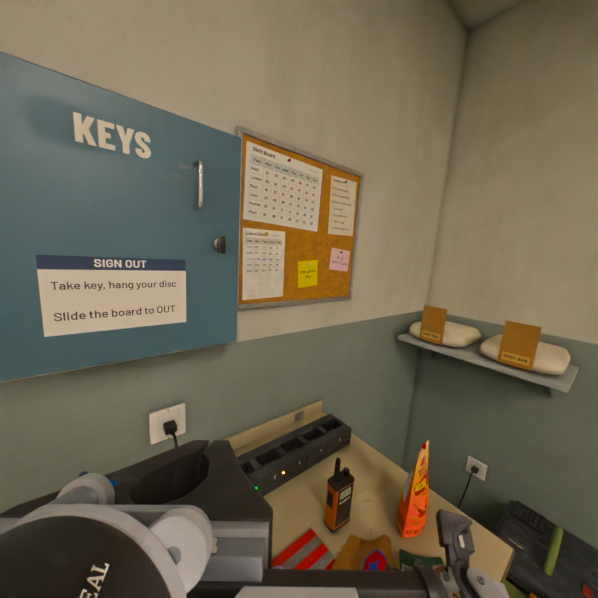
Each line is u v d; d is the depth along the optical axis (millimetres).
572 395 1053
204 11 570
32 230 394
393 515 633
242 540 77
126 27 496
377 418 1360
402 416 1542
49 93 381
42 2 428
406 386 1505
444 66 1179
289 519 608
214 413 758
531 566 896
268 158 709
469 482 1367
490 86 1200
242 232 701
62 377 528
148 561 56
